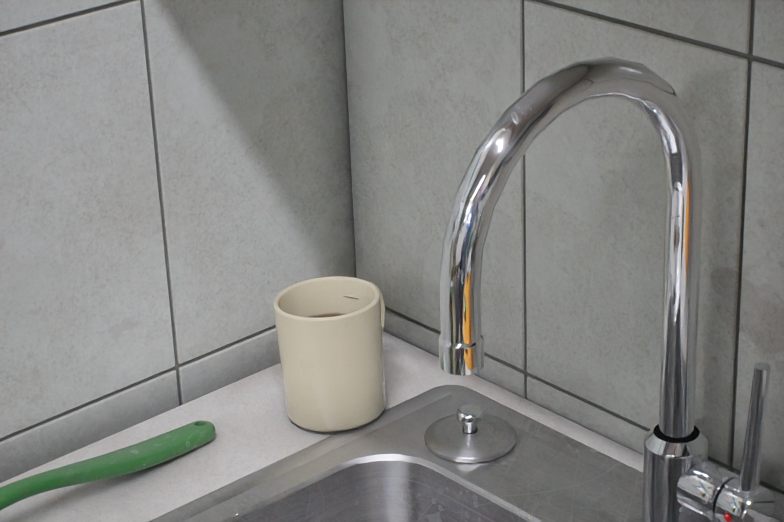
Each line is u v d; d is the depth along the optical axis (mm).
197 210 1421
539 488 1309
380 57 1441
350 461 1353
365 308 1360
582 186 1314
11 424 1362
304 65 1451
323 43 1457
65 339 1372
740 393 1260
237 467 1354
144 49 1343
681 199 1131
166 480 1341
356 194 1519
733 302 1239
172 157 1390
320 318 1348
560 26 1281
